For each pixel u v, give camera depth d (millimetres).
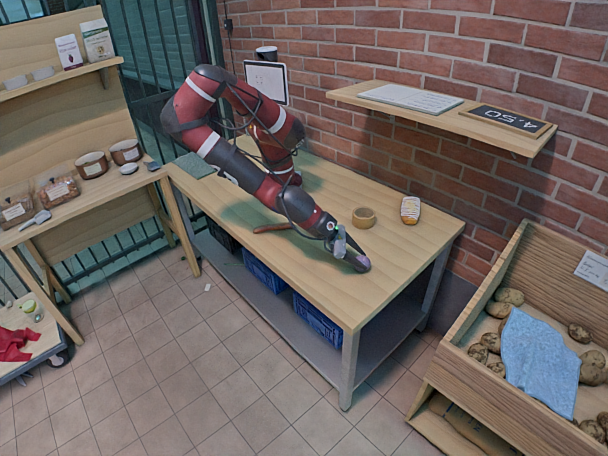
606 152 748
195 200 1490
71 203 1443
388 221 1262
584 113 756
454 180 1211
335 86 1454
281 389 1476
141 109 4364
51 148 1560
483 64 924
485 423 815
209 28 2036
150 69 3365
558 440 624
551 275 1006
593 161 787
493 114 872
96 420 1334
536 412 651
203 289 2023
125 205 2022
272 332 1744
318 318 1552
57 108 1495
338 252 942
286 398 1439
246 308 1887
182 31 2390
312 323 1510
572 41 693
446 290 1488
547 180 927
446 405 1156
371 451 1220
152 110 3946
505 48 845
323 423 1334
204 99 846
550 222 973
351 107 1441
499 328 1018
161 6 2478
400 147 1340
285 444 1267
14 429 1255
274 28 1569
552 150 875
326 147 1700
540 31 744
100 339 1723
